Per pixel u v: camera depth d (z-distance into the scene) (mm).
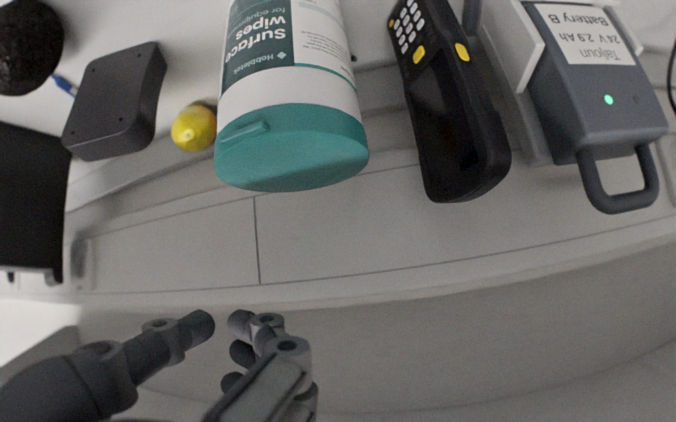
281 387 86
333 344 328
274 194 306
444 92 198
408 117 345
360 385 313
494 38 215
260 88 162
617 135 132
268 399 79
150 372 98
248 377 83
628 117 128
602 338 242
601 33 137
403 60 244
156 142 433
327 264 280
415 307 311
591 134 136
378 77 344
